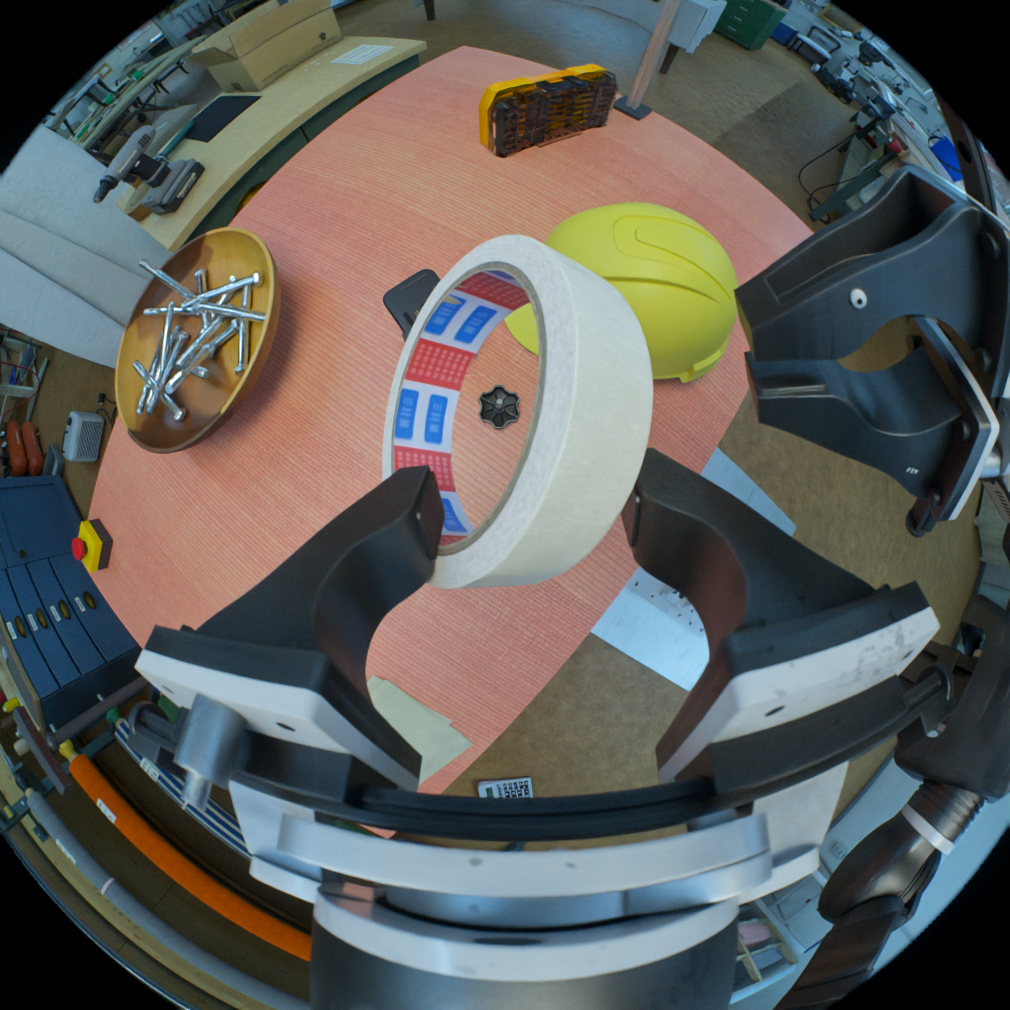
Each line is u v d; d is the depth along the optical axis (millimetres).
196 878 401
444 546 103
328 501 471
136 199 358
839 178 890
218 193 416
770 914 951
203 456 463
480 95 422
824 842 1326
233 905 404
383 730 58
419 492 96
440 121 427
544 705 1258
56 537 894
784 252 452
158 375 371
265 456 465
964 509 1264
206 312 352
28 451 971
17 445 855
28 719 125
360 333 456
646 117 429
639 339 81
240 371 371
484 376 464
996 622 90
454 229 447
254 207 432
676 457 475
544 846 1321
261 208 433
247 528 471
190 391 393
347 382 461
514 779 1271
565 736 1270
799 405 72
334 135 423
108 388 1134
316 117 443
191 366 326
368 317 455
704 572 77
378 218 443
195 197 402
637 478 89
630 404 77
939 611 1308
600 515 85
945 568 1286
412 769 67
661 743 64
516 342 461
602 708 1264
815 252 54
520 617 485
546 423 74
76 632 752
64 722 536
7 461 772
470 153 436
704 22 482
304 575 74
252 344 390
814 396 68
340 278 449
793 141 1078
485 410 463
